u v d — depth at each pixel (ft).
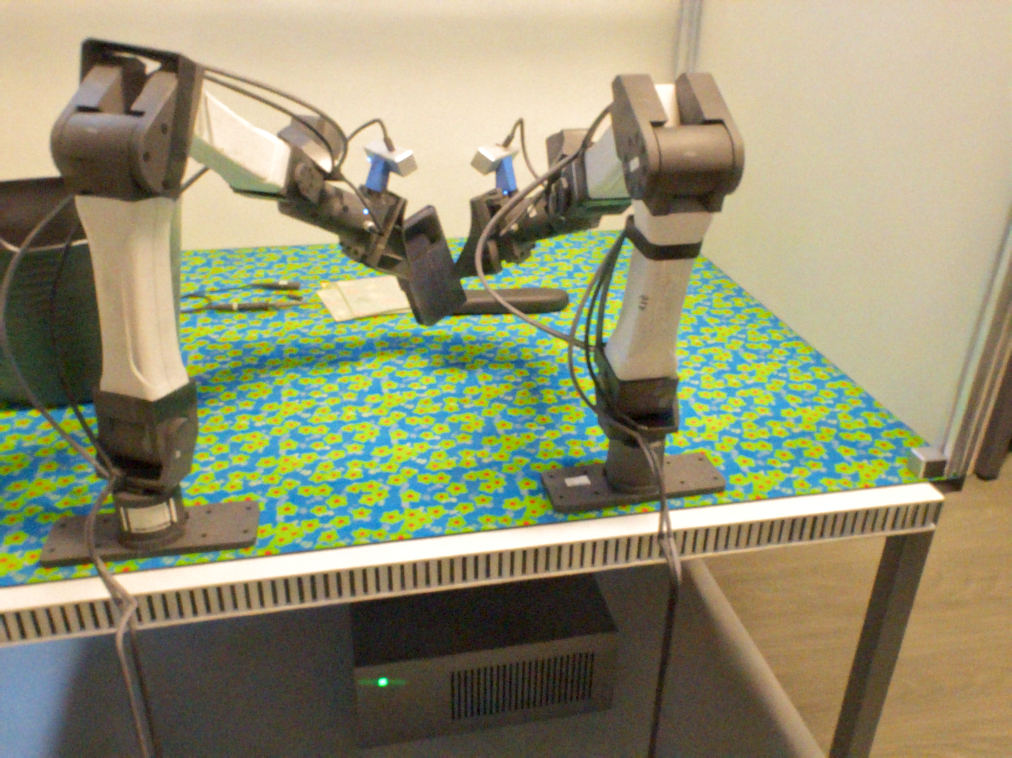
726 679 4.896
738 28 4.823
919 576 3.583
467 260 3.758
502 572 2.964
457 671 4.334
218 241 5.420
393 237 3.749
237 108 5.095
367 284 4.924
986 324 3.037
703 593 5.517
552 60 5.331
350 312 4.589
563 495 3.110
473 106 5.360
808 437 3.559
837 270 4.062
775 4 4.426
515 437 3.519
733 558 7.004
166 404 2.690
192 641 5.085
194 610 2.785
